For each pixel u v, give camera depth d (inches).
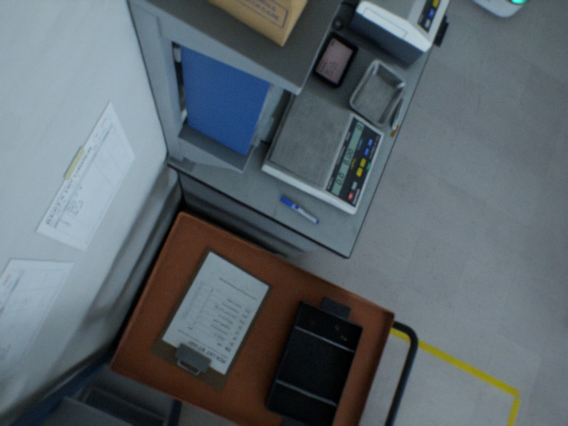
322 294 51.07
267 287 49.79
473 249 93.61
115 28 22.67
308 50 22.18
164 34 23.43
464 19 100.67
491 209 95.68
